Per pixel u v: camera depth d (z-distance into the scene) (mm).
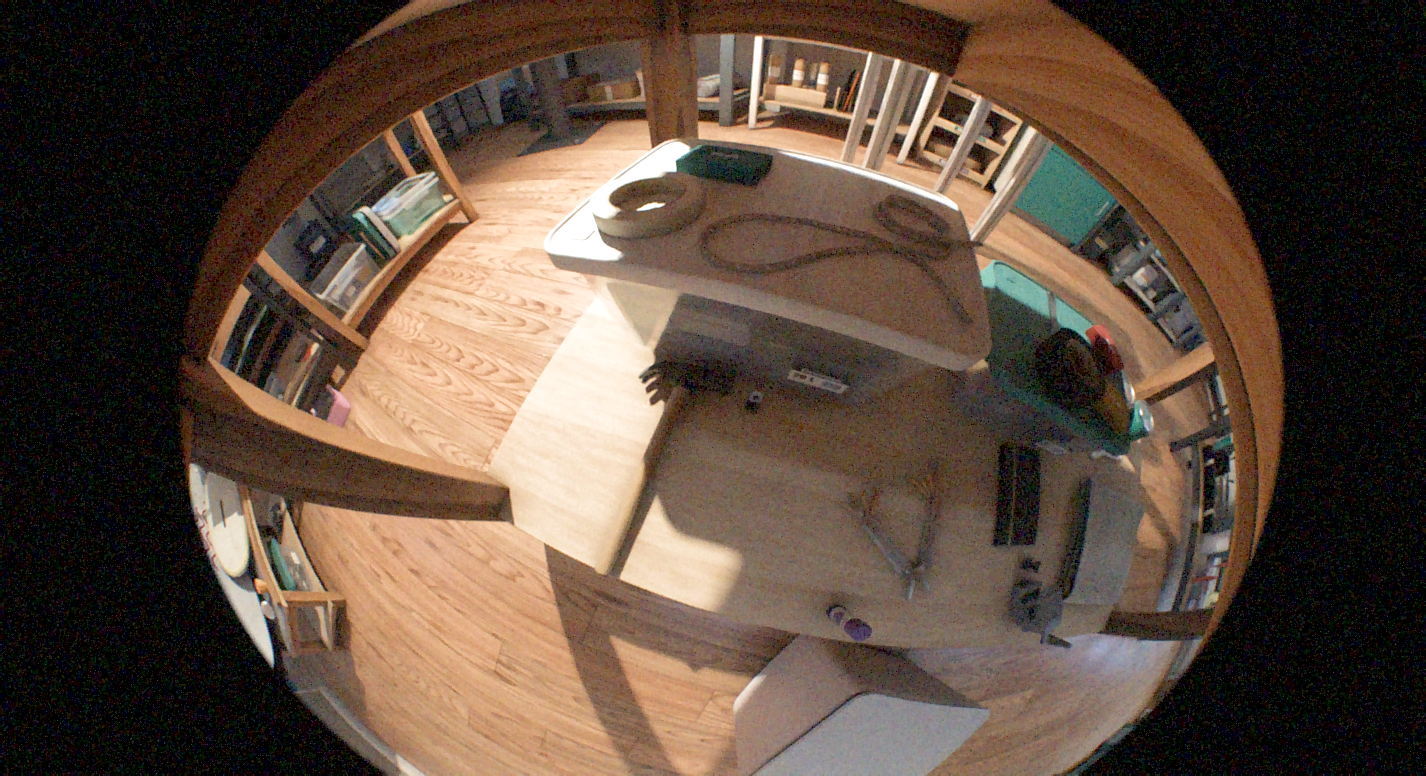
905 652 512
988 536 403
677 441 460
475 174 1325
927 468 450
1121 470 436
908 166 1346
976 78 127
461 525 600
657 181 299
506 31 76
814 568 393
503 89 1464
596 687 465
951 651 499
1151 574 447
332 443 137
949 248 290
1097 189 722
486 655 460
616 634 532
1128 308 1093
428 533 578
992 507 422
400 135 1218
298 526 458
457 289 892
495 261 941
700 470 445
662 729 420
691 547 403
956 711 217
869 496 434
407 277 941
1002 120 940
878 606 367
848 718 236
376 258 787
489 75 115
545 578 572
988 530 407
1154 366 915
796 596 377
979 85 126
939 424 479
